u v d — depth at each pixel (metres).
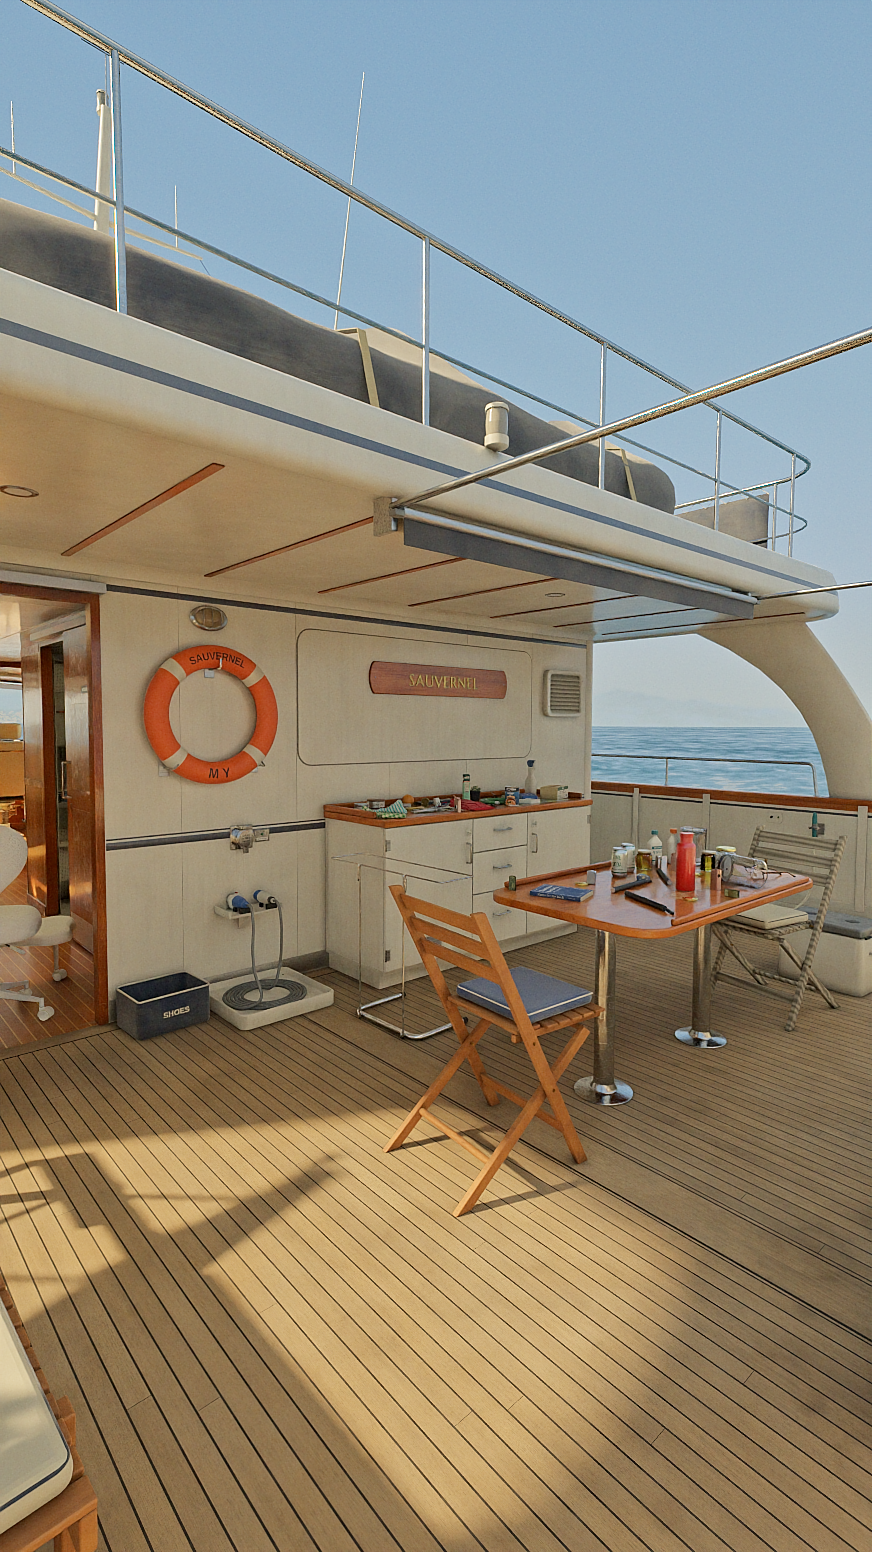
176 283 2.489
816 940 3.433
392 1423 1.464
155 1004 3.236
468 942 2.163
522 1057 3.059
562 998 2.350
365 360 2.888
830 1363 1.610
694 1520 1.294
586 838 4.831
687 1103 2.697
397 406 3.012
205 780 3.549
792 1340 1.668
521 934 4.444
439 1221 2.050
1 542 2.943
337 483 2.145
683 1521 1.293
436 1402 1.509
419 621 4.515
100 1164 2.311
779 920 3.352
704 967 3.206
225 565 3.331
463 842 4.081
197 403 1.815
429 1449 1.413
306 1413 1.485
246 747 3.714
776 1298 1.788
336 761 4.151
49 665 5.185
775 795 5.501
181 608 3.526
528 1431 1.450
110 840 3.357
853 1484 1.359
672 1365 1.600
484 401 3.346
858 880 5.107
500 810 4.251
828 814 5.246
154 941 3.516
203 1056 3.056
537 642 5.251
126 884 3.416
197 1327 1.693
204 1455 1.402
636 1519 1.295
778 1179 2.253
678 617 4.844
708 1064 3.009
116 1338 1.663
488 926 2.047
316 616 4.026
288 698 3.934
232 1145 2.414
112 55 1.803
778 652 5.138
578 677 5.549
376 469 2.175
